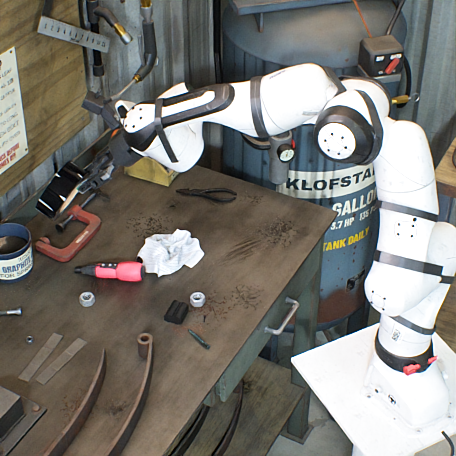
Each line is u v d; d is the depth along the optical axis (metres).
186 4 2.714
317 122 1.606
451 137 3.035
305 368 2.023
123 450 1.750
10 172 2.137
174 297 2.081
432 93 2.953
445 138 3.047
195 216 2.309
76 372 1.902
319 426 2.875
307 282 2.297
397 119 3.097
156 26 2.653
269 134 1.729
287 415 2.605
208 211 2.325
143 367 1.916
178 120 1.736
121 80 2.567
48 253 2.173
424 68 2.905
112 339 1.977
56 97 2.211
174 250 2.195
